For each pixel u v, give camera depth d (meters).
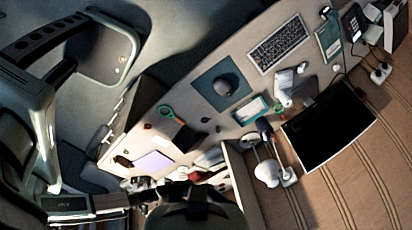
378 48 0.561
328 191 0.548
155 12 1.010
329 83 0.733
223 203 0.123
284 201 0.681
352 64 0.657
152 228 0.092
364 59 0.584
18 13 0.549
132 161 0.924
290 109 0.821
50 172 0.351
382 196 0.319
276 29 0.514
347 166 0.533
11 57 0.230
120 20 0.905
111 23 0.795
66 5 0.758
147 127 0.750
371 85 0.566
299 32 0.509
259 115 0.780
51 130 0.294
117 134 0.833
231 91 0.644
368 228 0.295
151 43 1.170
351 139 0.489
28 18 0.649
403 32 0.308
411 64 0.321
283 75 0.626
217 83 0.605
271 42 0.538
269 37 0.529
